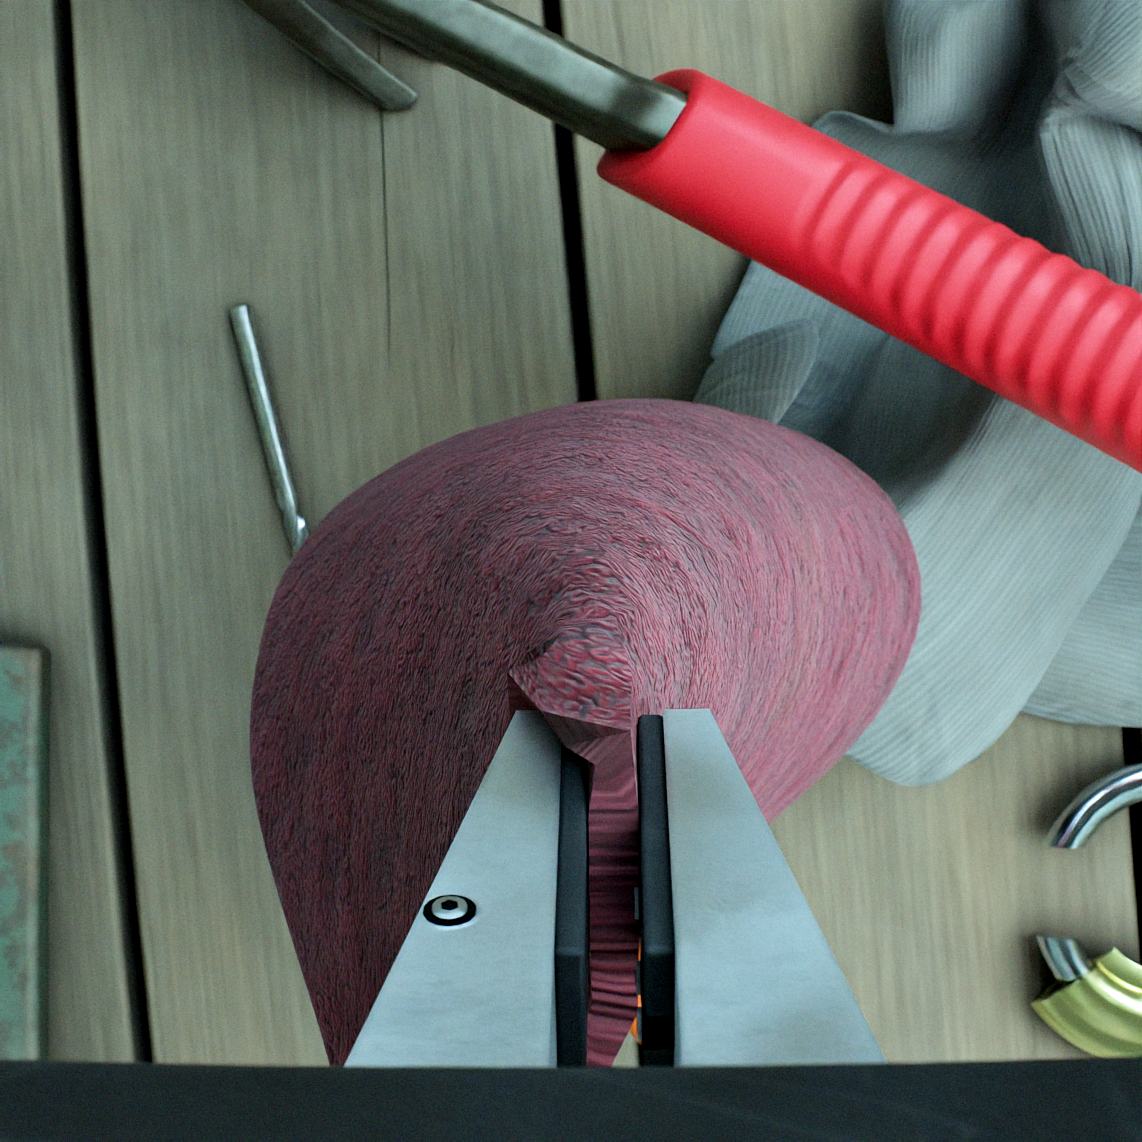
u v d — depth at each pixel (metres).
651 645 0.172
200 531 0.477
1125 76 0.404
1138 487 0.418
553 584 0.176
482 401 0.475
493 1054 0.119
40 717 0.467
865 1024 0.121
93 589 0.481
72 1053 0.474
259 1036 0.473
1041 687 0.459
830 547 0.305
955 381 0.419
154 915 0.475
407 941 0.130
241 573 0.477
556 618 0.168
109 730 0.483
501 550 0.196
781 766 0.315
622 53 0.477
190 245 0.480
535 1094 0.081
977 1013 0.465
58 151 0.483
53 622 0.478
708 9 0.476
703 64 0.476
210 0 0.482
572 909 0.135
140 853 0.475
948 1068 0.082
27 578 0.479
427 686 0.207
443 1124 0.079
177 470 0.478
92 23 0.483
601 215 0.476
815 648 0.290
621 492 0.211
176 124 0.481
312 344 0.478
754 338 0.440
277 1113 0.080
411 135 0.479
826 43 0.475
